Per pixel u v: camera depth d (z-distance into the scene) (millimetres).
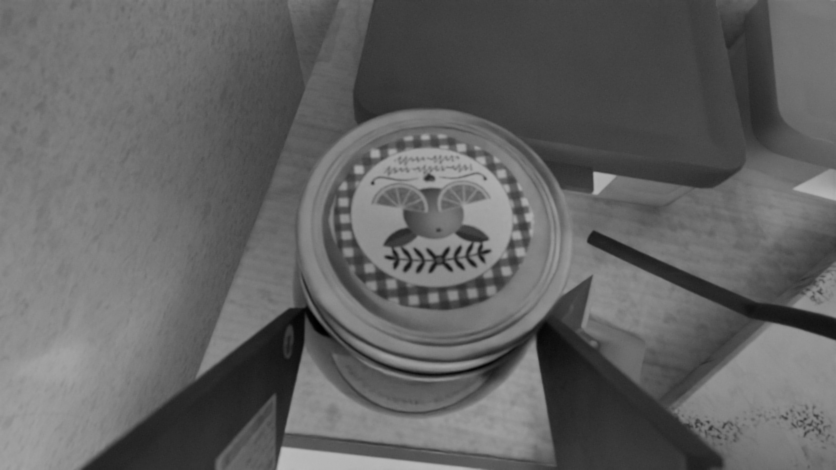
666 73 189
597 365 86
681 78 189
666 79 188
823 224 219
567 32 194
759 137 193
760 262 207
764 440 159
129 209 188
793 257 210
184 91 210
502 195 116
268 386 98
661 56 193
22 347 149
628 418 70
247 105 280
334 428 165
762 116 192
